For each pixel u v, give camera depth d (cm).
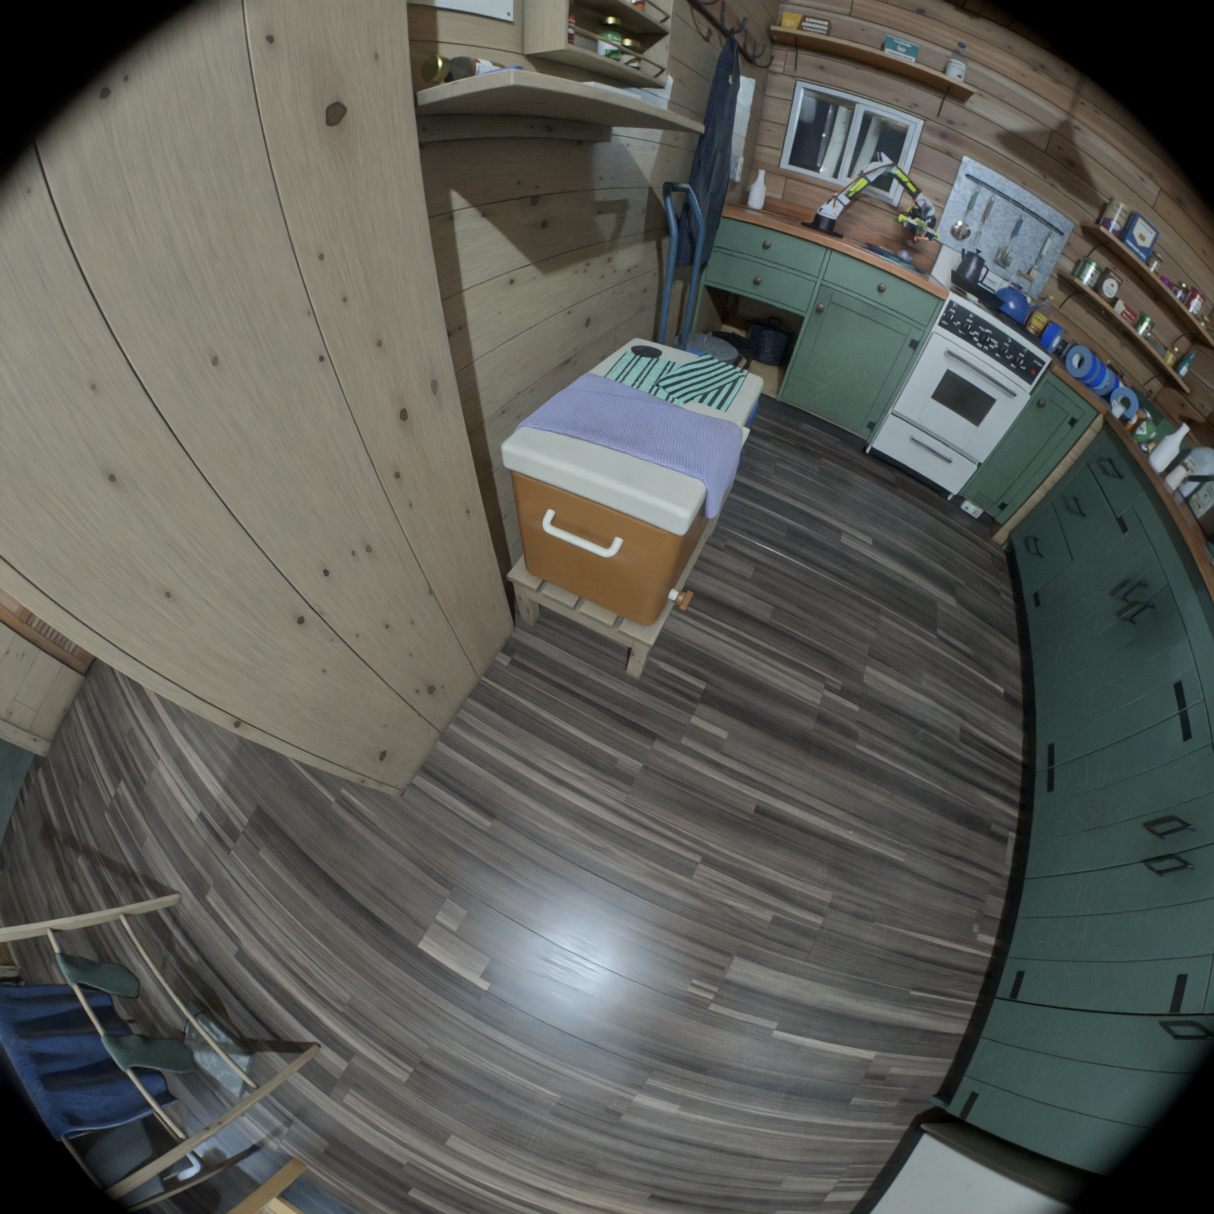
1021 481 123.7
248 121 9.4
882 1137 43.9
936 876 83.4
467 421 72.3
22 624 63.2
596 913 82.7
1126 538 67.4
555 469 66.0
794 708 108.3
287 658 46.0
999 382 98.5
